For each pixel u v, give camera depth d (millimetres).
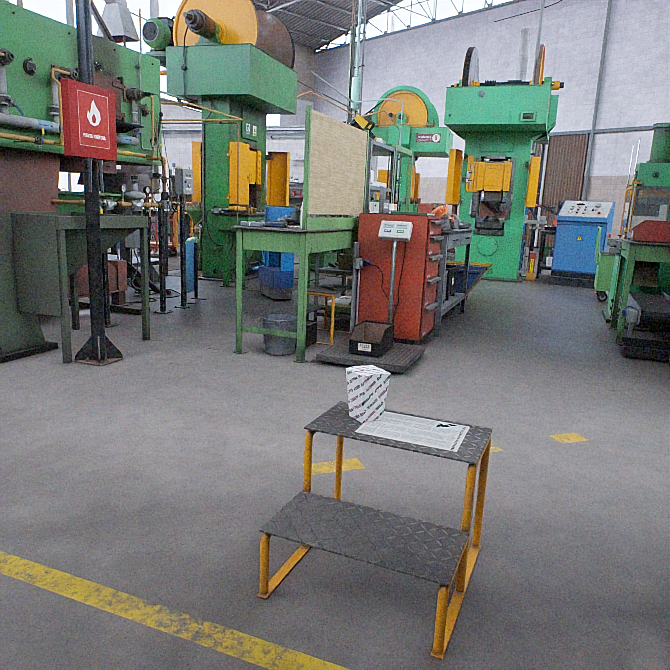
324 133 3831
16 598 1523
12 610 1478
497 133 8952
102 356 3724
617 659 1405
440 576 1367
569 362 4250
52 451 2401
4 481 2135
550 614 1553
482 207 14341
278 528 1539
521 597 1616
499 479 2328
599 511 2110
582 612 1566
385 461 2447
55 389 3164
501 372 3900
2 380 3275
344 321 5397
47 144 4316
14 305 3686
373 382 1738
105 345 3745
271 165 8634
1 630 1409
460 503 2123
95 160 3467
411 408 3114
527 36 14608
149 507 2000
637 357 4432
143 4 17141
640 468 2490
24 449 2408
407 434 1690
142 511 1972
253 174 8072
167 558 1721
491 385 3595
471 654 1400
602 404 3324
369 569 1711
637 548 1883
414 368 3903
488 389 3511
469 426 1776
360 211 4674
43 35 4175
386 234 4210
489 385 3594
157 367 3661
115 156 3543
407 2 22160
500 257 9280
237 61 6953
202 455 2426
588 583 1692
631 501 2195
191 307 5757
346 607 1545
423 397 3306
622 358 4444
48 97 4276
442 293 4837
